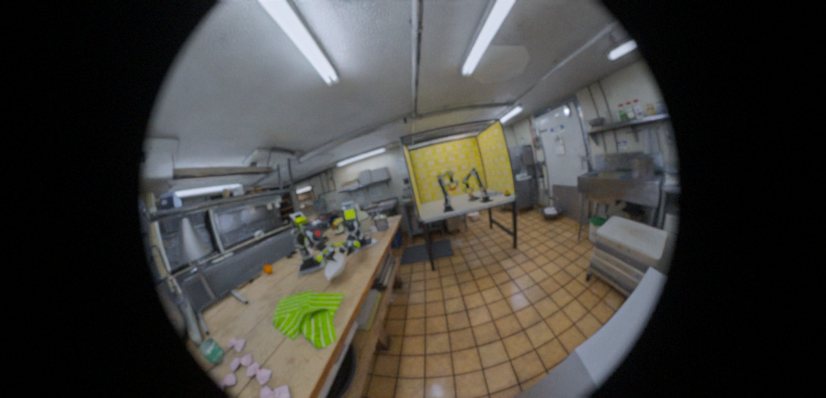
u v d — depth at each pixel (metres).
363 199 3.413
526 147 2.382
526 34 0.384
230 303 0.289
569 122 1.231
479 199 1.878
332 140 1.747
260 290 0.499
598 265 0.478
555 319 0.497
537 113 1.900
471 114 1.960
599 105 0.609
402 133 2.337
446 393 0.328
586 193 0.910
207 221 1.409
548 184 2.145
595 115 0.737
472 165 2.463
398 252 2.610
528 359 0.345
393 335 0.910
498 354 0.496
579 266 0.765
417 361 0.625
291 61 0.410
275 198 1.536
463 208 1.677
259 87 0.429
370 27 0.401
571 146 1.343
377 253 0.926
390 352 0.731
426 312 1.131
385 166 3.274
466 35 0.505
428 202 2.616
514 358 0.409
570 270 0.810
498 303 0.959
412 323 1.025
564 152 1.522
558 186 1.835
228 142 0.621
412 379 0.475
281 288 0.556
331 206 3.520
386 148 3.109
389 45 0.556
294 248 1.372
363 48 0.532
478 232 2.545
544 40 0.370
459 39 0.544
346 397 0.194
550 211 1.913
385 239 1.159
